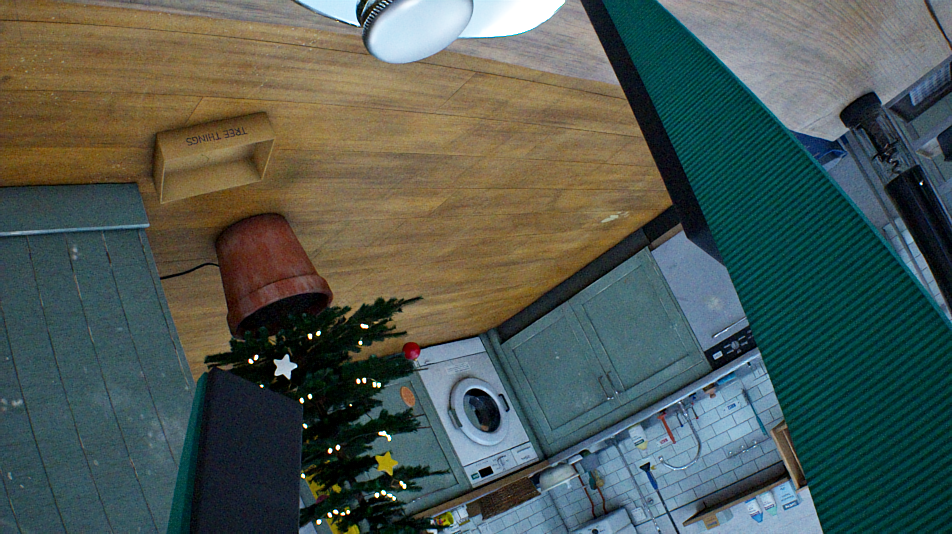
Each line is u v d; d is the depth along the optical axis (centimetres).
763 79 52.4
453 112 215.5
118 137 154.9
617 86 245.9
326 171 213.7
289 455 9.2
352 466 204.9
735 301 387.0
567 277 453.9
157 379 153.7
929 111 315.5
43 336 139.6
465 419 435.6
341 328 210.4
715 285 393.7
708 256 395.3
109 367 147.1
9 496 117.9
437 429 423.6
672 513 481.0
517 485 450.9
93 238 159.3
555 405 462.6
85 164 156.8
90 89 136.6
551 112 242.9
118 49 131.1
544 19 17.1
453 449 423.3
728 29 42.4
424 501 390.9
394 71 183.7
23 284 141.6
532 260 387.9
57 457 129.1
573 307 449.8
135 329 156.0
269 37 150.7
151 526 135.4
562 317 455.9
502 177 274.1
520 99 225.8
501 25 16.6
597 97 247.2
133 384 149.1
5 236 143.4
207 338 287.5
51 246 150.7
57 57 123.8
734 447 451.4
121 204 167.4
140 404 147.9
